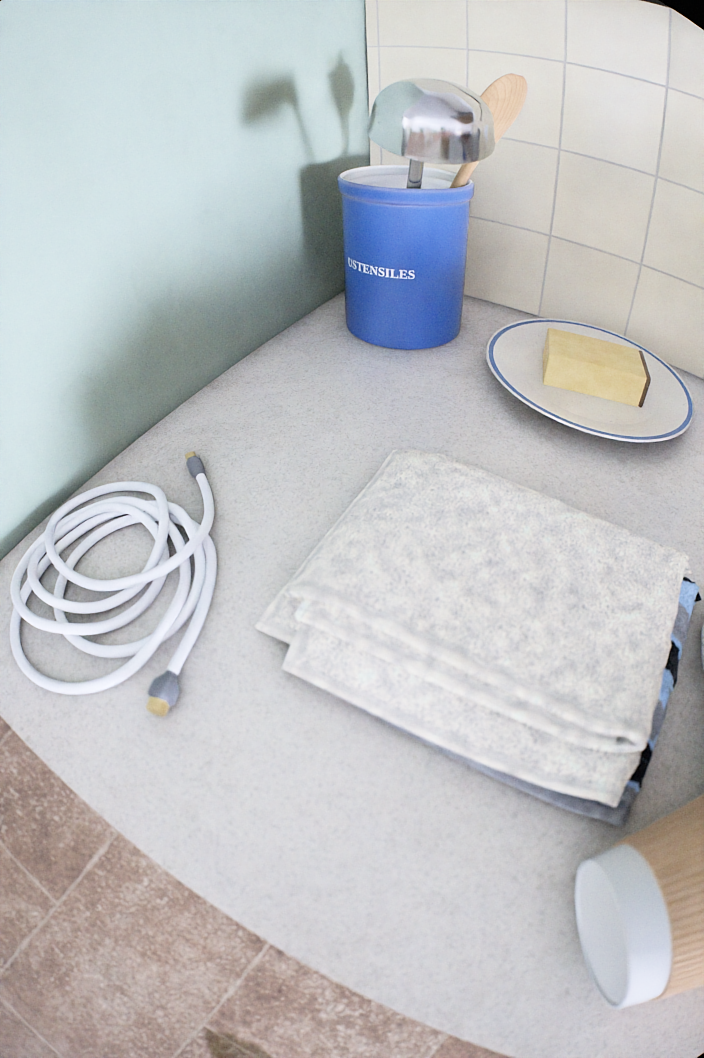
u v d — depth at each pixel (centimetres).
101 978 80.1
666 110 31.3
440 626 27.0
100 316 34.9
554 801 22.9
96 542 36.0
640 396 42.0
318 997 79.9
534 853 21.9
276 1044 72.6
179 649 29.3
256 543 35.4
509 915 20.0
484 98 31.2
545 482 38.1
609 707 23.2
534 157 42.9
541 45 33.1
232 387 47.5
